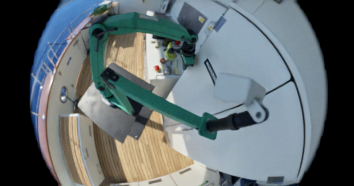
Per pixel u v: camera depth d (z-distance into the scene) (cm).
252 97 9.4
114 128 48.7
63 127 41.2
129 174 88.9
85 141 63.5
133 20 16.1
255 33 15.0
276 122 12.8
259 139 17.1
